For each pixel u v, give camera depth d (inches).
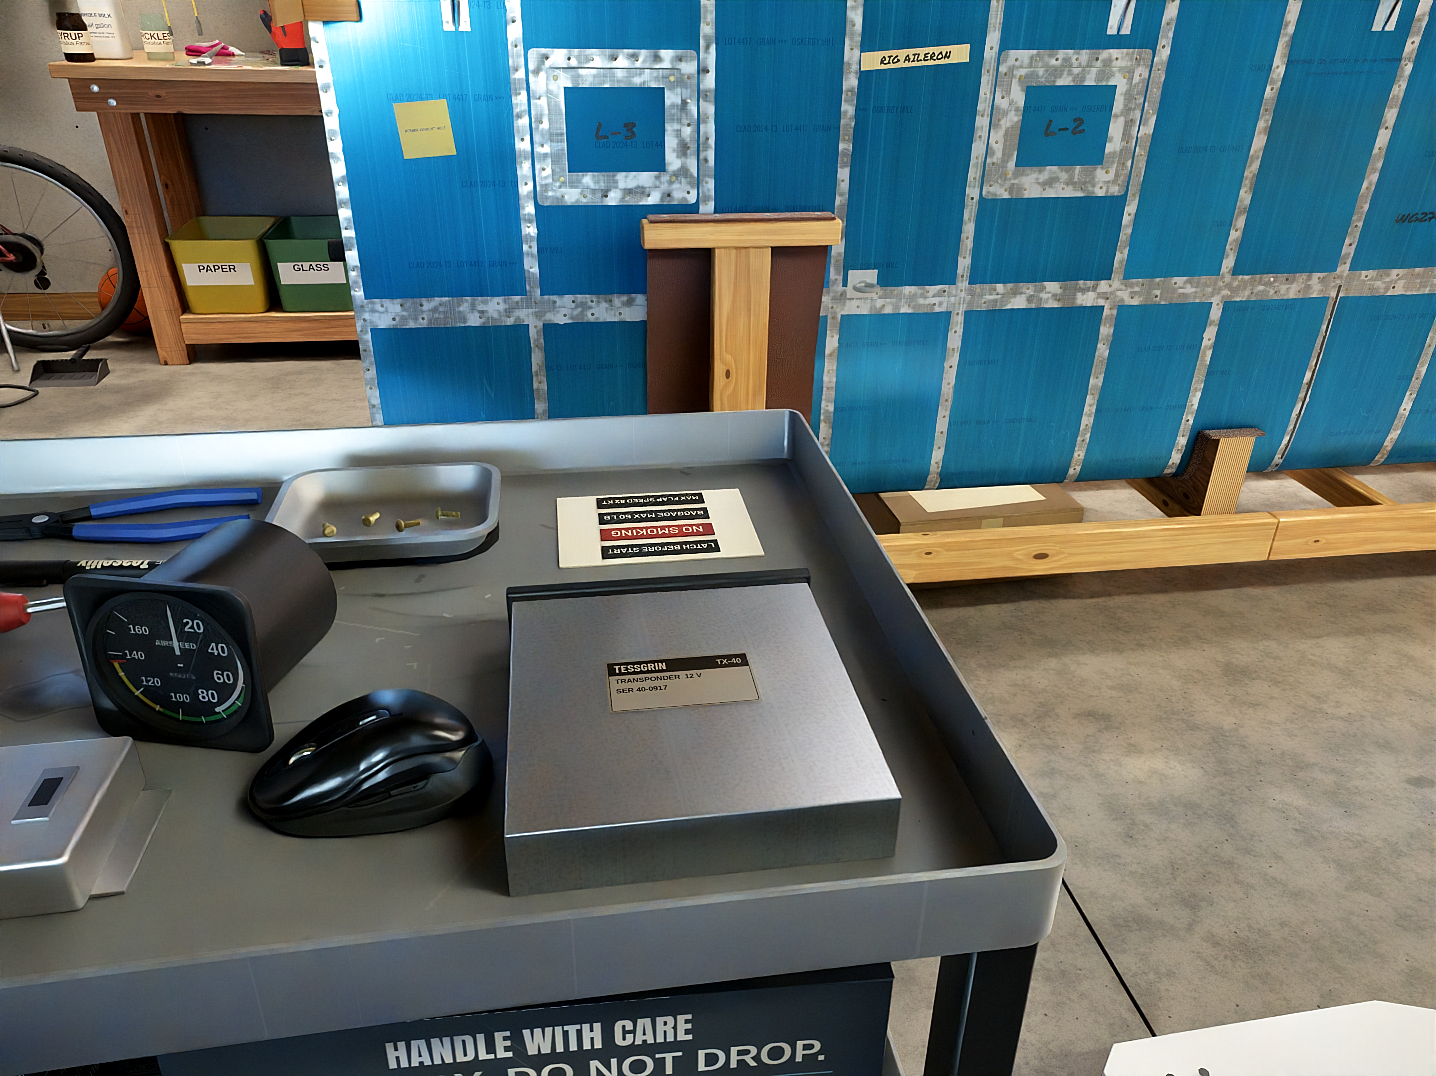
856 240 68.73
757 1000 17.75
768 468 31.43
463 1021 17.19
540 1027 17.45
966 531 77.53
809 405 73.37
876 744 18.04
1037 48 65.01
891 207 68.09
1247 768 70.56
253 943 15.87
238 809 18.36
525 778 17.16
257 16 141.41
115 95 122.62
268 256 140.27
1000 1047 17.37
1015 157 67.86
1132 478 82.14
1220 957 56.95
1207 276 73.69
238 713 19.27
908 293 70.93
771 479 30.74
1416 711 76.48
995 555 77.54
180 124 141.89
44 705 20.90
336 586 25.02
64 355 141.28
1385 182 72.51
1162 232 71.70
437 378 68.76
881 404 74.47
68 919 16.27
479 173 63.42
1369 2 66.90
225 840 17.72
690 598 22.10
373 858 17.37
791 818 16.78
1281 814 66.75
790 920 15.02
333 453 29.87
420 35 59.69
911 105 65.40
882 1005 18.09
